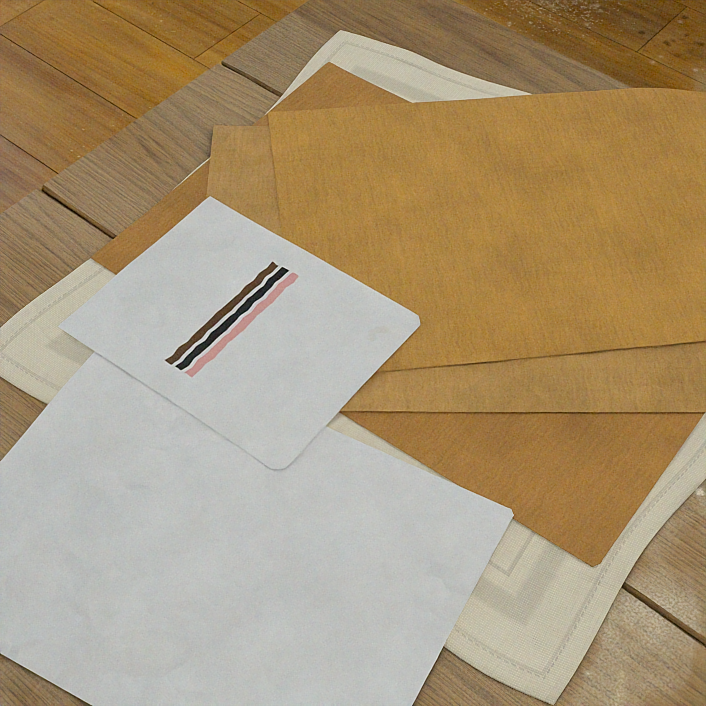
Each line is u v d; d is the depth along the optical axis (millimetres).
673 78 2155
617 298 768
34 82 2149
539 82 907
